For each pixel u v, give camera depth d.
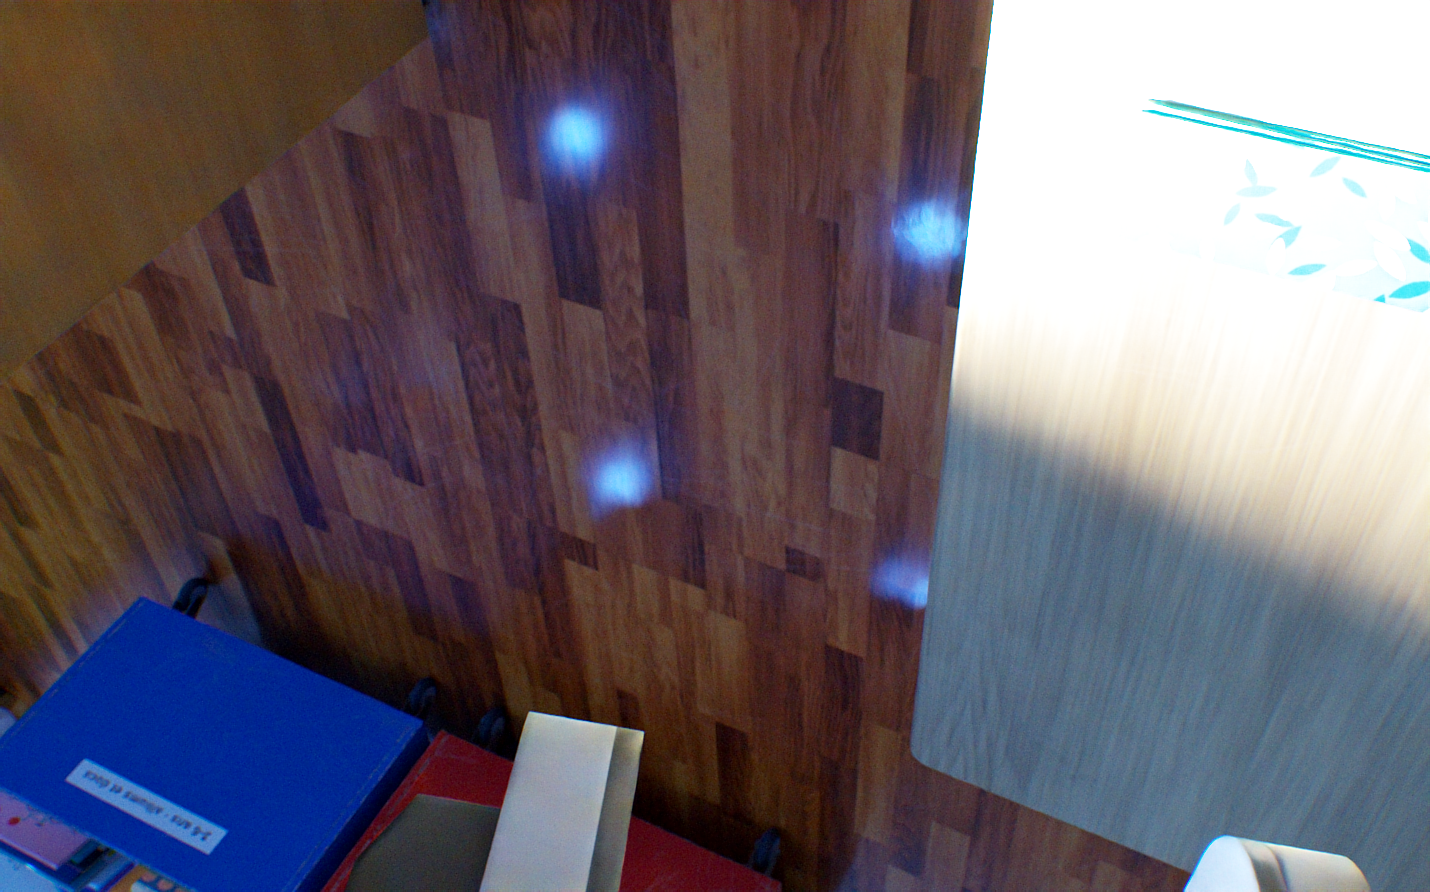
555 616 2.391
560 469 2.097
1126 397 0.539
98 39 1.193
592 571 2.243
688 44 1.477
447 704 2.820
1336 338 0.480
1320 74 0.424
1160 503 0.566
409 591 2.577
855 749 2.228
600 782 0.075
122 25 1.211
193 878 2.453
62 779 2.601
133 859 2.489
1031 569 0.627
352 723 2.665
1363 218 0.441
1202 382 0.518
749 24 1.425
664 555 2.119
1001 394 0.567
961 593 0.660
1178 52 0.440
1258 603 0.577
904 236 1.511
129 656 2.792
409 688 2.854
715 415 1.851
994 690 0.697
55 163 1.192
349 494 2.443
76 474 2.918
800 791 2.396
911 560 1.860
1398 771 0.604
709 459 1.917
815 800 2.392
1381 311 0.466
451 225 1.845
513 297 1.884
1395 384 0.481
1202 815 0.686
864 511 1.839
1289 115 0.437
